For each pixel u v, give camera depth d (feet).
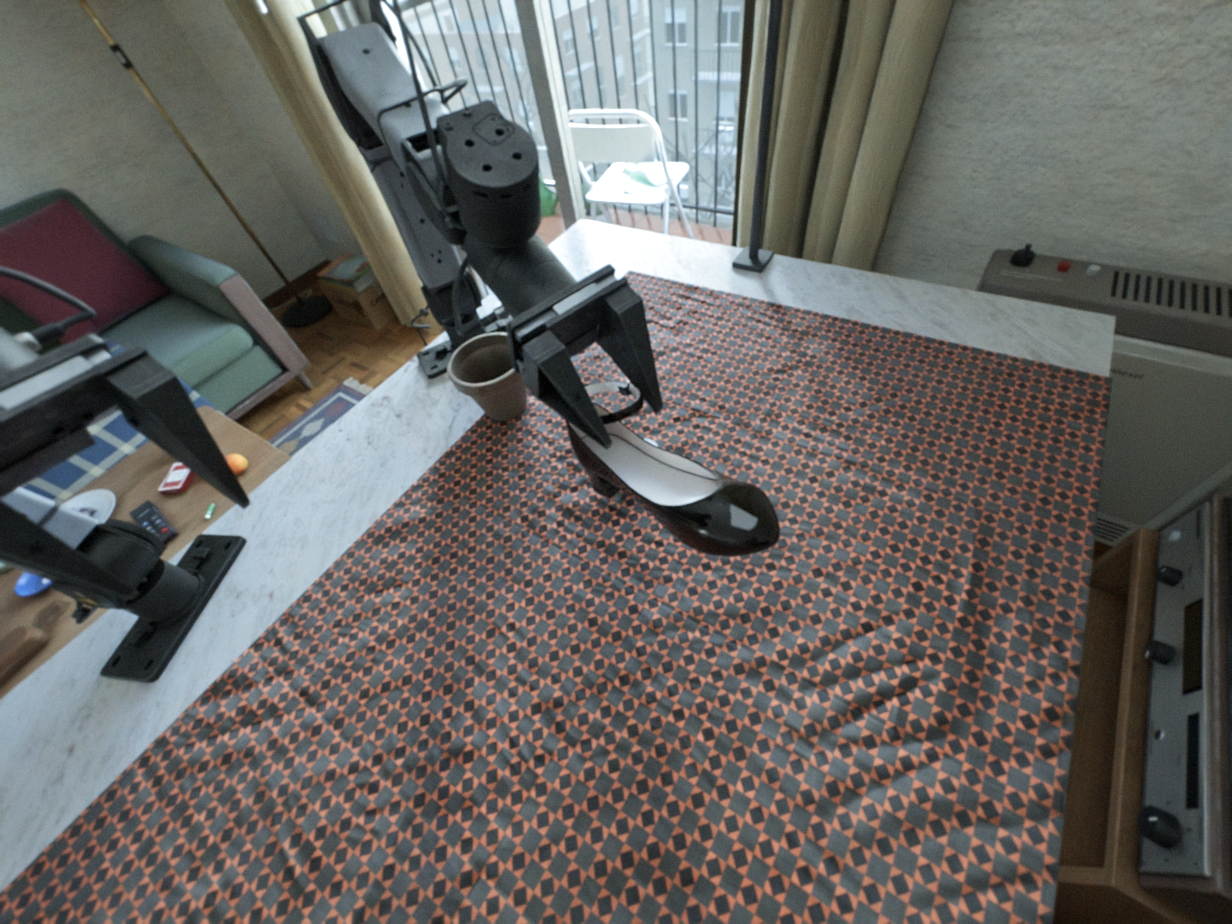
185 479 4.471
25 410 0.823
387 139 1.456
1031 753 1.376
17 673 3.538
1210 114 2.561
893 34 2.503
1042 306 2.477
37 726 1.805
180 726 1.734
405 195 2.049
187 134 7.354
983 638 1.573
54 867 1.516
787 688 1.557
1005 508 1.835
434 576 1.972
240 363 6.461
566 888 1.328
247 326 6.409
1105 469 3.601
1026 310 2.474
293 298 9.275
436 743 1.592
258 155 8.141
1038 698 1.454
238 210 8.190
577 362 2.675
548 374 1.201
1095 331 2.326
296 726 1.682
